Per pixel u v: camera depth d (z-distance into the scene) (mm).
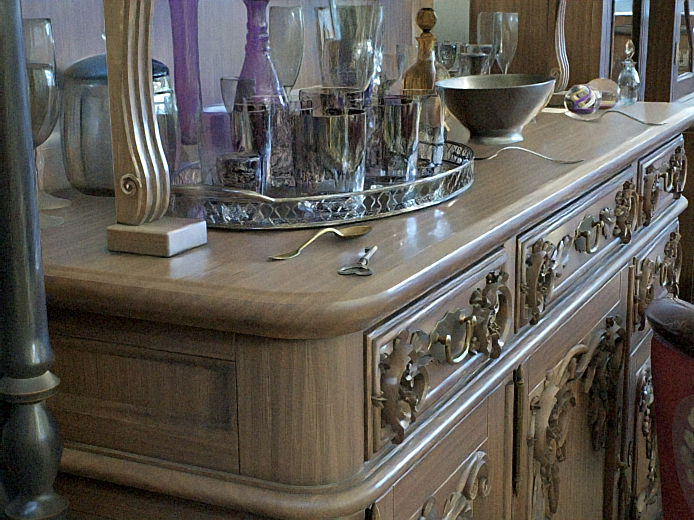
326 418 888
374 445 931
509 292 1177
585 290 1476
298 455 893
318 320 836
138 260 955
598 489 1703
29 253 767
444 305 1049
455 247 999
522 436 1283
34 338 780
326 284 871
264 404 894
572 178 1330
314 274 901
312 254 968
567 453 1518
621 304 1719
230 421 919
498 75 1734
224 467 925
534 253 1280
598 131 1720
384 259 947
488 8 2335
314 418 885
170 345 923
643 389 1909
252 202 1053
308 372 876
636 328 1808
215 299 856
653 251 1894
